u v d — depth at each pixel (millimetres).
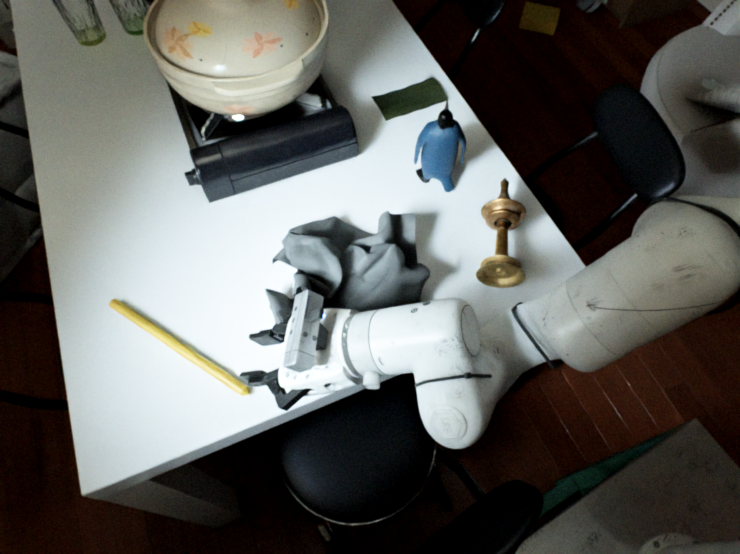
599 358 455
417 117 998
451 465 910
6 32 2068
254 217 878
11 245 1566
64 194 897
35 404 931
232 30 779
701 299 402
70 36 1104
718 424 1410
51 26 1120
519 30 2230
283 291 809
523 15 2192
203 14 792
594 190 1804
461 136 835
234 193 886
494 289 815
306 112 934
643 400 1441
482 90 2044
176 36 789
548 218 884
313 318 576
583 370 470
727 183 1361
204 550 1248
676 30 2242
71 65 1059
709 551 596
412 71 1062
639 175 1031
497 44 2182
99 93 1020
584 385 1460
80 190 902
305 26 819
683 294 403
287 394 624
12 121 1442
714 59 1547
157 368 746
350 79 1048
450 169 880
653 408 1430
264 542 1257
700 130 1369
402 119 995
